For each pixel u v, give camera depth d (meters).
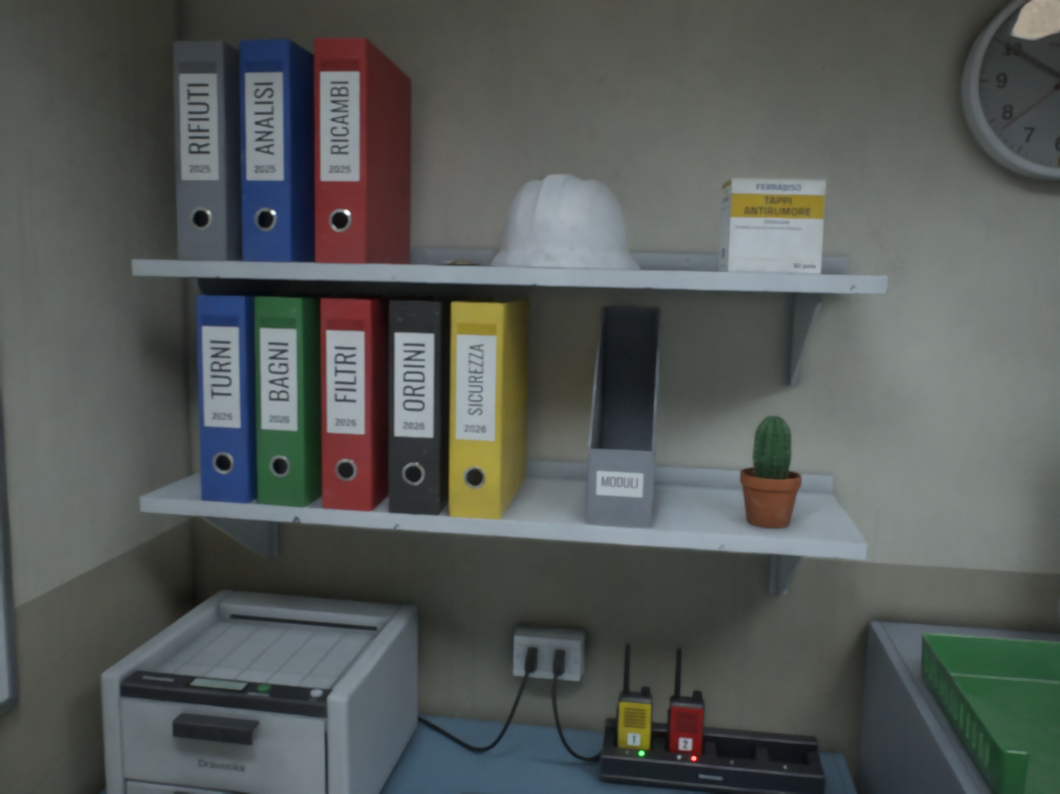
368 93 1.302
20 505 1.270
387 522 1.366
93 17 1.381
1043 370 1.484
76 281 1.371
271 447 1.380
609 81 1.529
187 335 1.698
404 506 1.359
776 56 1.484
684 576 1.617
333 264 1.328
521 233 1.317
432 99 1.576
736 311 1.545
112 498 1.485
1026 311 1.476
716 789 1.465
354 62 1.287
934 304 1.496
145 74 1.525
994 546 1.531
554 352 1.601
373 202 1.350
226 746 1.299
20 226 1.247
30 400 1.282
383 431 1.422
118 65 1.449
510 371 1.388
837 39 1.467
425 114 1.582
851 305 1.516
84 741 1.434
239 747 1.296
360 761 1.331
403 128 1.519
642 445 1.555
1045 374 1.484
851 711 1.603
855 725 1.605
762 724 1.630
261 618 1.596
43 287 1.299
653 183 1.539
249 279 1.585
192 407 1.717
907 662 1.396
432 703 1.720
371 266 1.320
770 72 1.489
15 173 1.232
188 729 1.275
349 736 1.278
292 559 1.725
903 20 1.449
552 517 1.361
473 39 1.553
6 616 1.228
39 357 1.297
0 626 1.222
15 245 1.239
